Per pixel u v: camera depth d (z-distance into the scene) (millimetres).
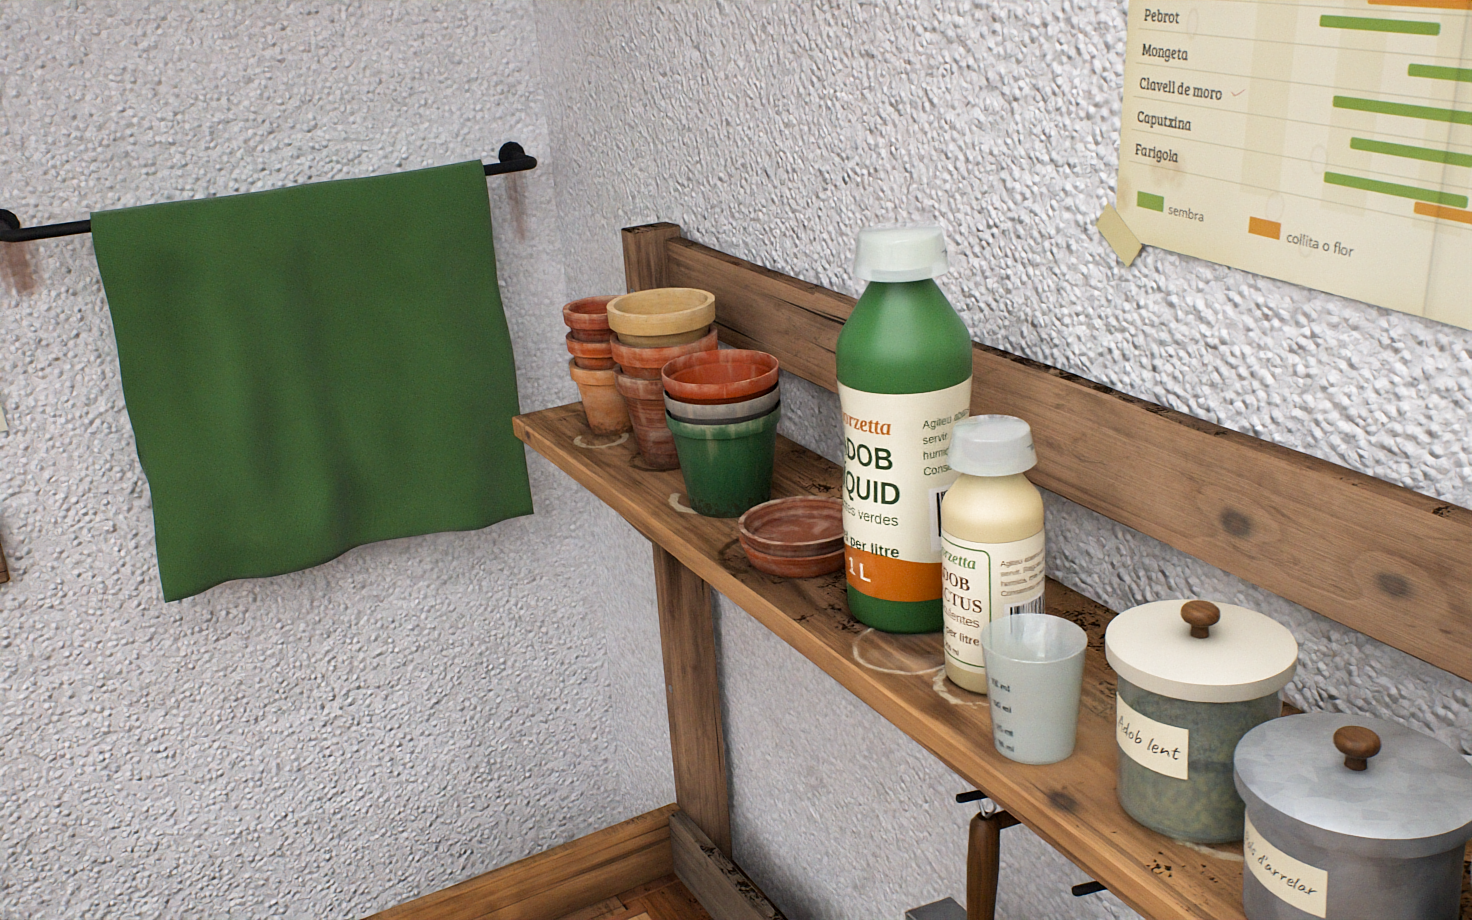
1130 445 888
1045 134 939
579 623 1890
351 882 1837
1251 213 803
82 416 1543
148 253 1444
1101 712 845
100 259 1425
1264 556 813
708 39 1303
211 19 1501
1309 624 835
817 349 1195
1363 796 623
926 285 893
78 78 1461
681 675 1552
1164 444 862
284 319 1519
